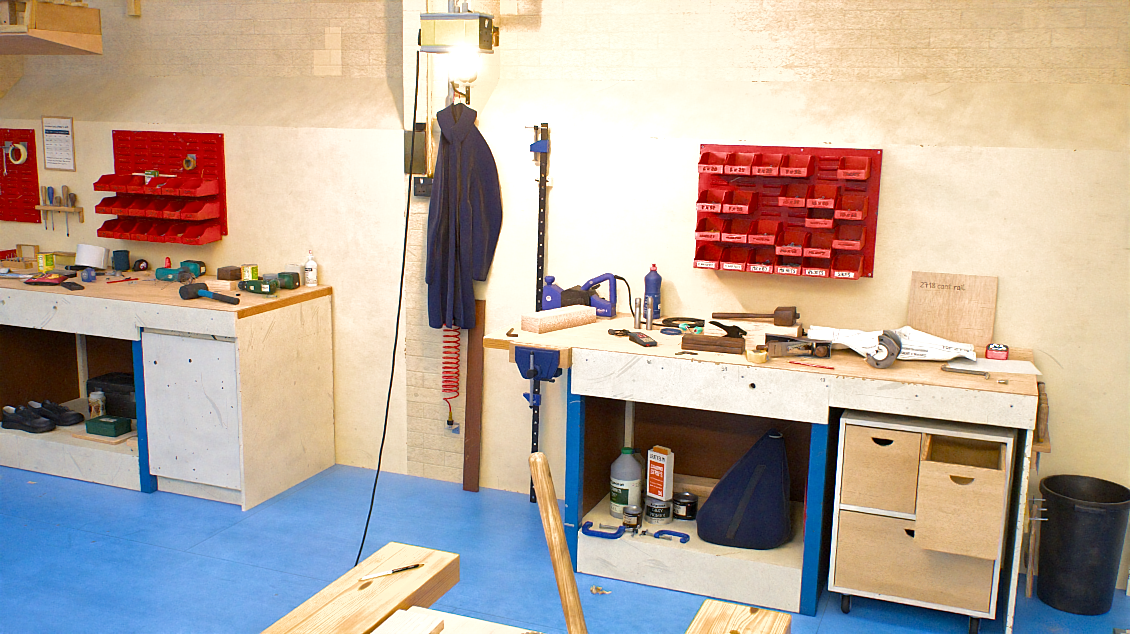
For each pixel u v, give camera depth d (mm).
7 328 5396
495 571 4183
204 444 4767
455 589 4022
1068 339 4045
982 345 4107
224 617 3771
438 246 4754
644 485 4581
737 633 2347
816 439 3739
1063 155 3942
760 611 2438
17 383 5483
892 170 4172
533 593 4001
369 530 4562
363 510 4785
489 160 4733
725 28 4609
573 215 4696
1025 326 4093
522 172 4750
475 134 4706
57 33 5102
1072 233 3976
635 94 4725
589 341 4086
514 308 4881
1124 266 3932
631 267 4639
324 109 5190
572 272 4745
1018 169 4006
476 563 4253
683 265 4551
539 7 4901
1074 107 4069
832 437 3901
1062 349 4058
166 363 4767
